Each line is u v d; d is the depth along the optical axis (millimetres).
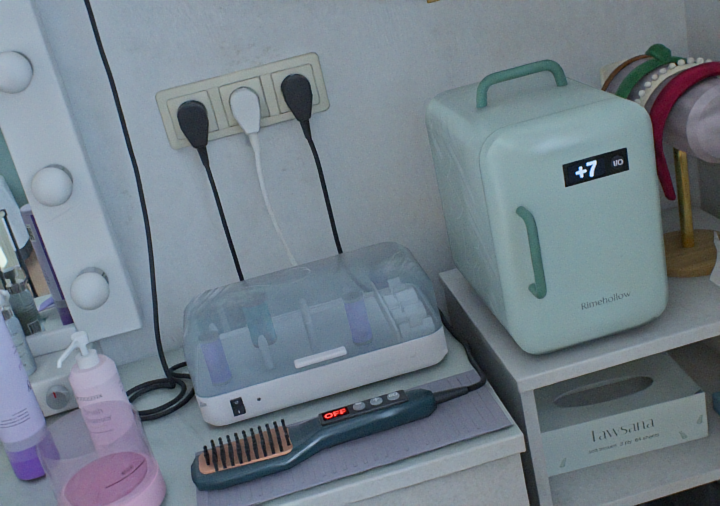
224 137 1195
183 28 1140
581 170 912
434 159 1152
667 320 1020
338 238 1230
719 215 1305
